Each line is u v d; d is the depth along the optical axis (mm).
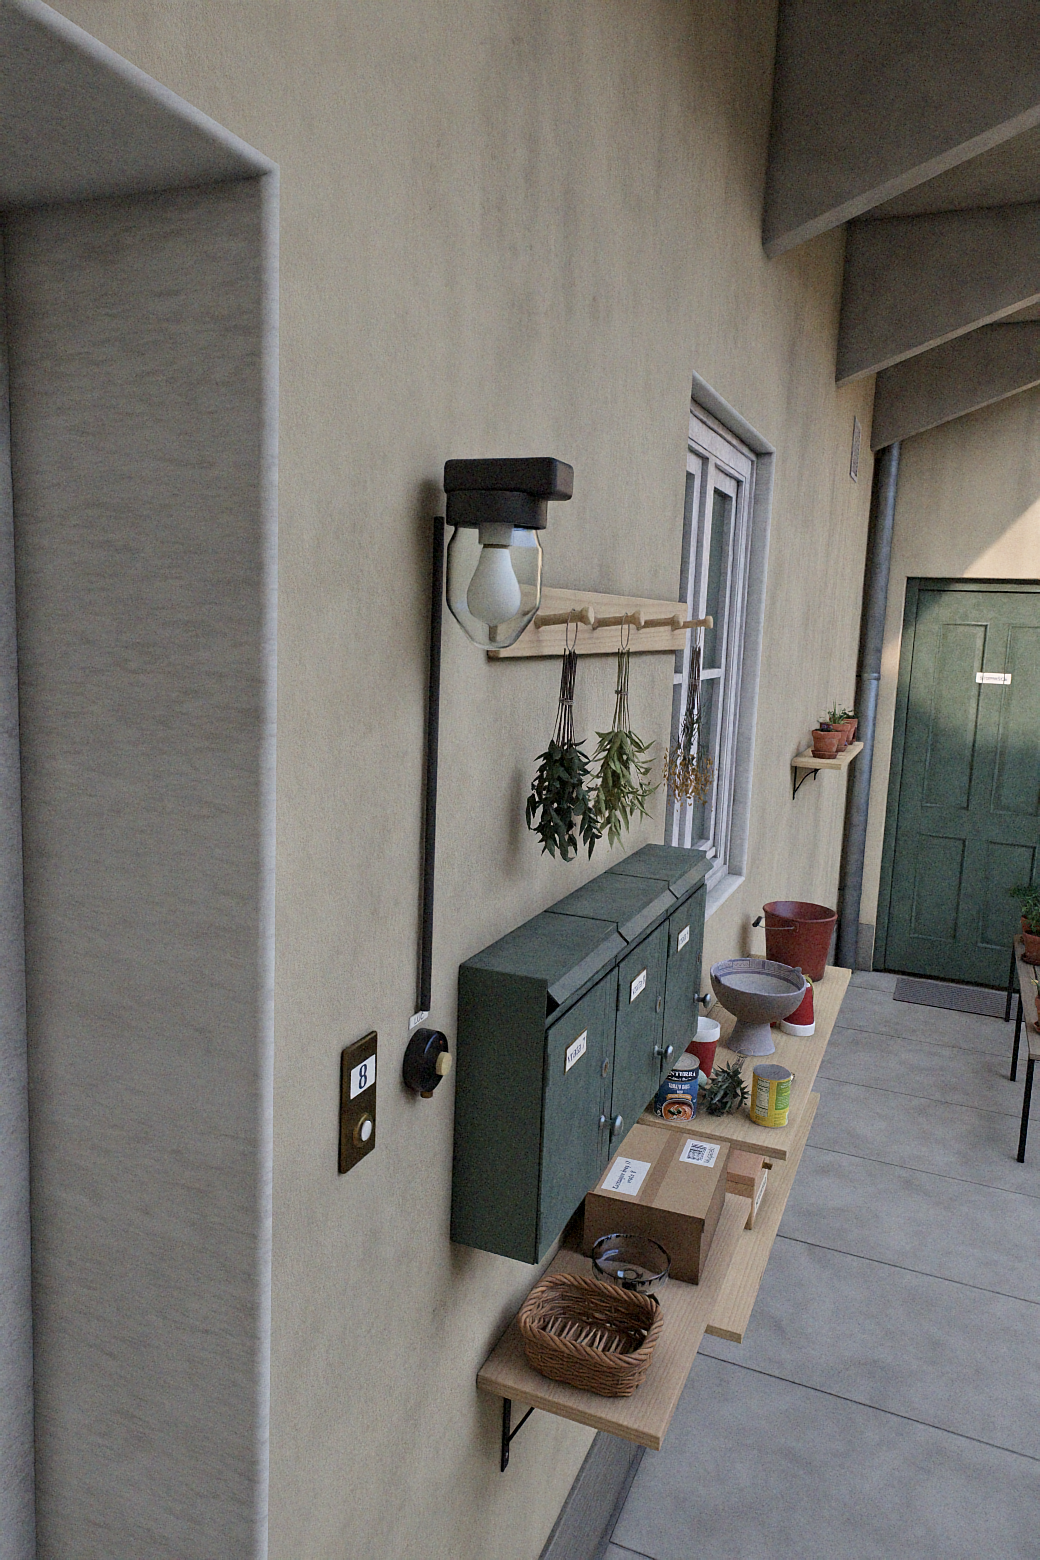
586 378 1493
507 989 1254
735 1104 2204
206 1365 990
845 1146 3787
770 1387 2576
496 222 1188
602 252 1506
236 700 892
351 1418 1130
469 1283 1399
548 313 1347
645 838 2006
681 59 1765
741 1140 2053
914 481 5386
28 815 999
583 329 1465
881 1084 4318
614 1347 1482
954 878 5609
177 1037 959
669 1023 1806
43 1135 1040
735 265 2248
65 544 944
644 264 1685
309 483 904
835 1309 2880
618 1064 1532
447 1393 1364
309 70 855
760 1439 2412
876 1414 2504
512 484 1040
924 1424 2484
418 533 1087
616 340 1595
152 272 875
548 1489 1807
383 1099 1130
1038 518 5191
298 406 880
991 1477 2336
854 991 5416
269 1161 944
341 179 908
